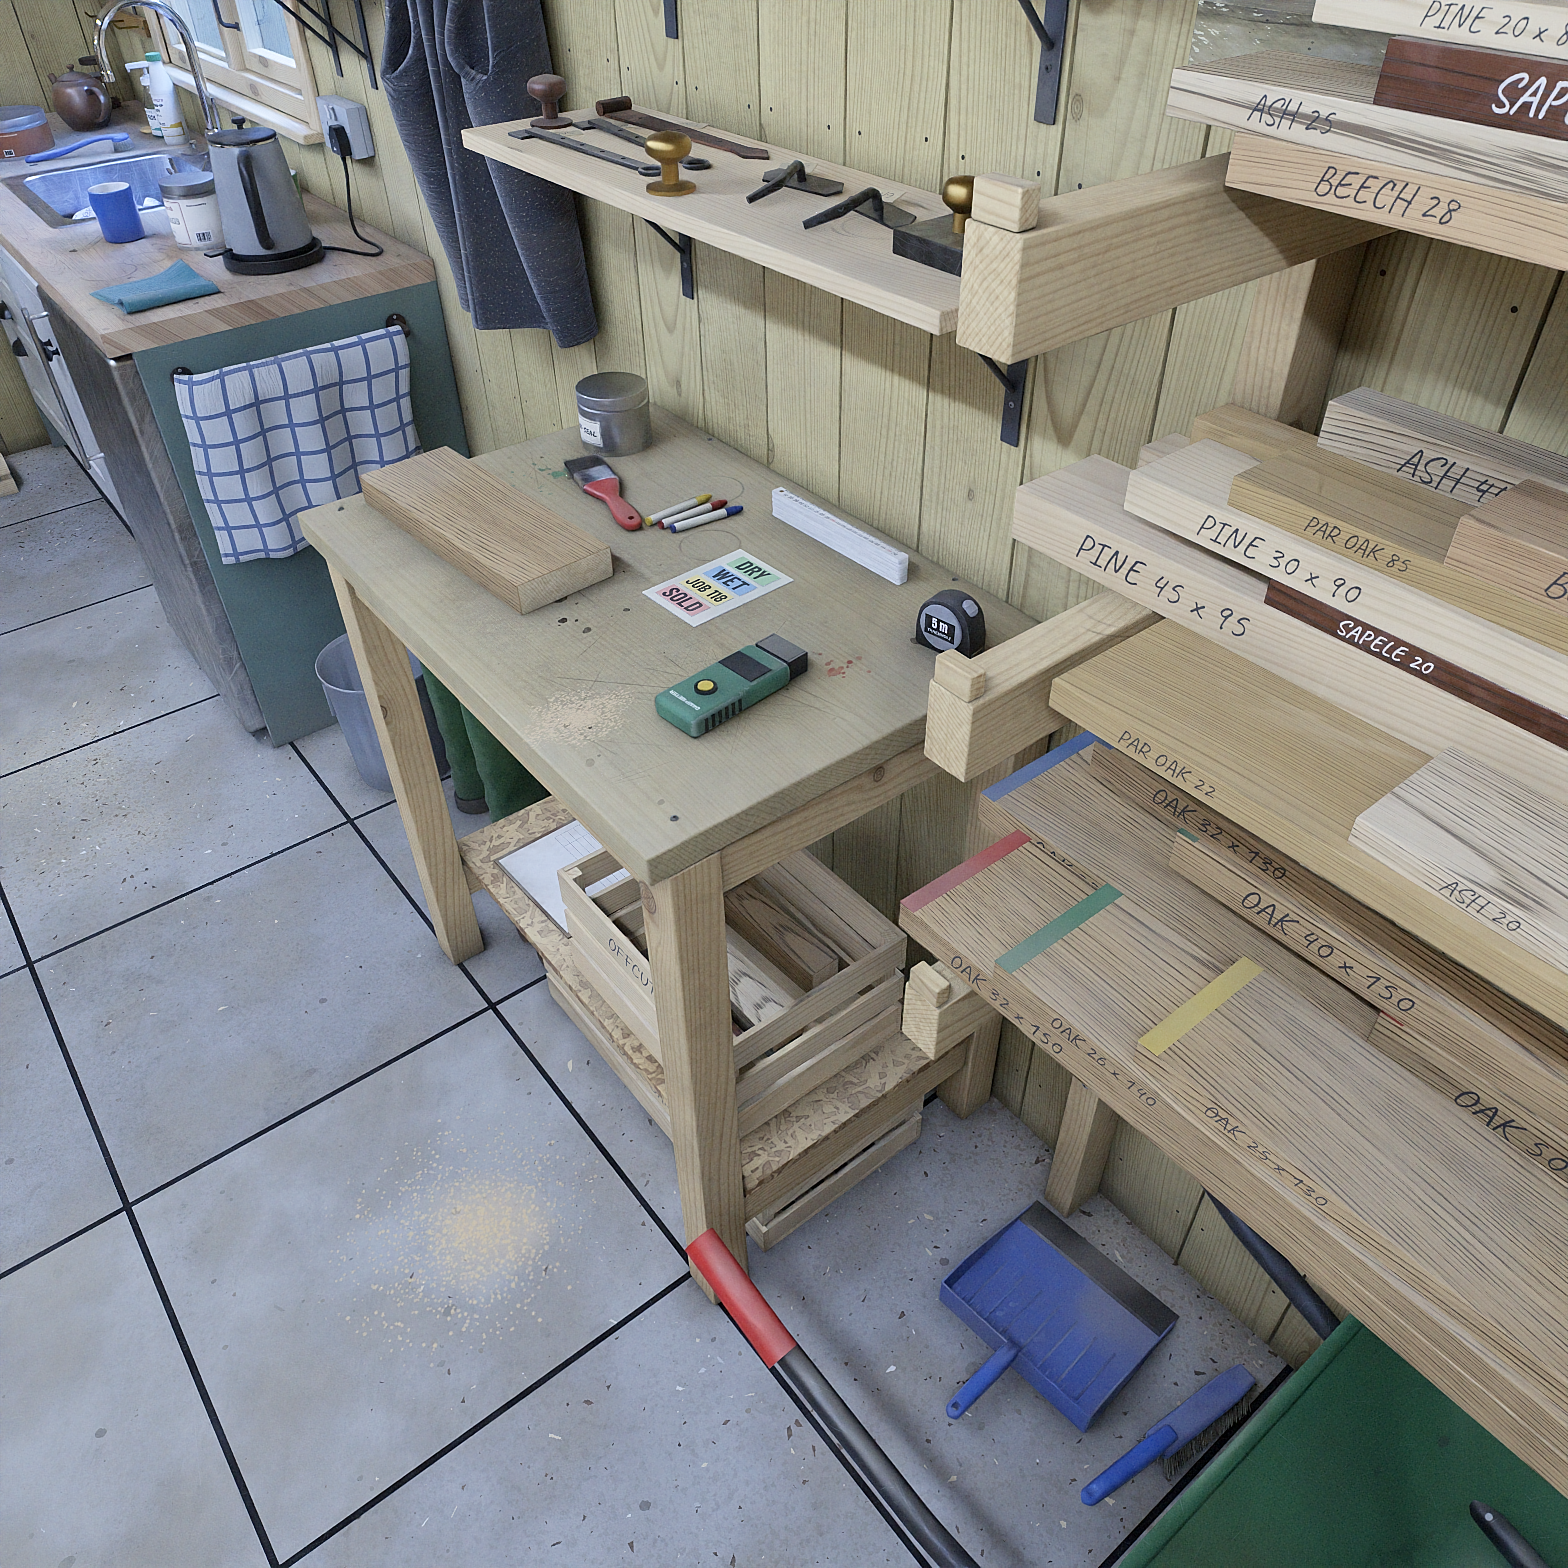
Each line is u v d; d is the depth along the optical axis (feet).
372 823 7.843
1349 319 3.084
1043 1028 3.175
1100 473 3.174
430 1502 4.761
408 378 7.426
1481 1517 3.582
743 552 4.855
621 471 5.430
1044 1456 4.873
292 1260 5.547
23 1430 4.971
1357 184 2.049
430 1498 4.772
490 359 7.358
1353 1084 2.803
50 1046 6.490
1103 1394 5.047
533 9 5.229
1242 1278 5.149
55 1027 6.589
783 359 5.042
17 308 10.011
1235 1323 5.281
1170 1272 5.465
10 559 10.532
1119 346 3.683
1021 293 2.075
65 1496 4.778
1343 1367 3.355
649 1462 4.871
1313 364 3.095
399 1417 5.011
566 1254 5.562
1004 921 3.436
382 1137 6.046
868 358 4.618
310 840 7.724
